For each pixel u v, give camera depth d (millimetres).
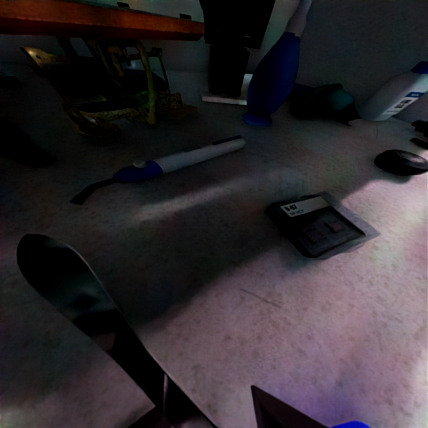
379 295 77
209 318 63
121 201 95
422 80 207
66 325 56
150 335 57
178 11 259
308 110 223
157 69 322
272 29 339
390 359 61
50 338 54
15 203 85
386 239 101
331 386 55
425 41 244
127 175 94
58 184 97
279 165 142
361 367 59
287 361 57
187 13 265
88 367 51
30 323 55
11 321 55
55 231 78
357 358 60
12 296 60
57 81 168
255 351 58
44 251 56
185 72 333
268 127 196
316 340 62
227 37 173
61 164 109
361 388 55
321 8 309
